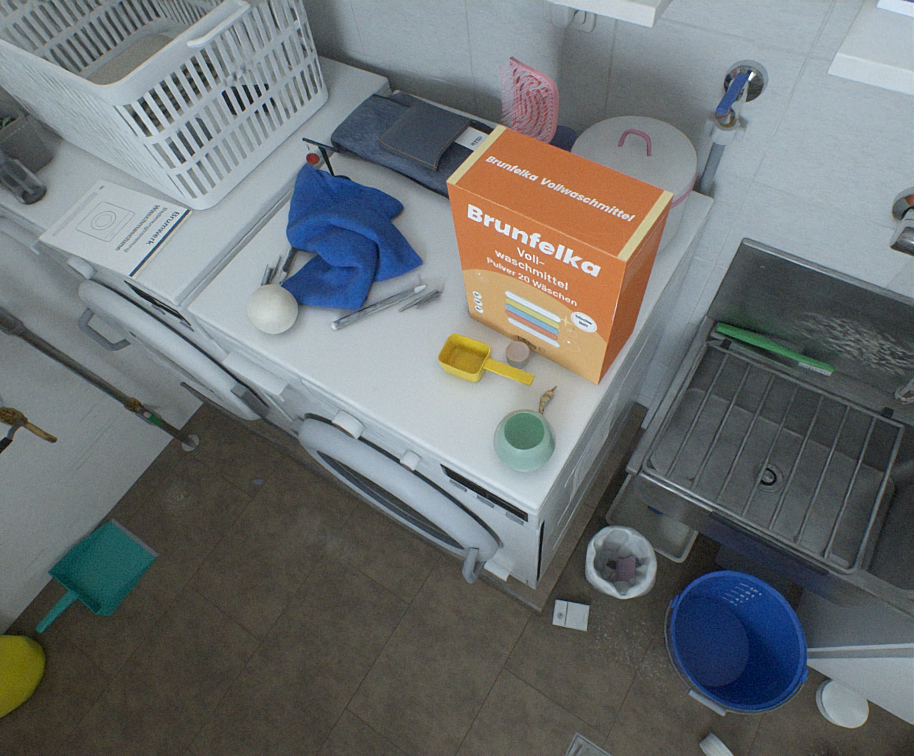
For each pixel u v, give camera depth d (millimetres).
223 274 863
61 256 1129
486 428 712
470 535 951
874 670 1112
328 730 1450
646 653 1467
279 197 947
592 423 755
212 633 1581
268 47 864
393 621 1556
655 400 1564
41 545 1607
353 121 933
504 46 898
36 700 1541
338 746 1432
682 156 718
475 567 1085
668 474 997
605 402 780
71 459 1566
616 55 810
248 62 847
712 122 772
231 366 885
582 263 542
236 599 1618
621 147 727
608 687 1440
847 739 1348
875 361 995
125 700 1522
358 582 1611
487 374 746
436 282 821
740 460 1205
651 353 1162
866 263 864
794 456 1199
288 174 950
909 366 963
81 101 795
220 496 1763
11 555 1537
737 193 888
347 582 1613
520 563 1134
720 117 721
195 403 1889
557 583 1564
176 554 1692
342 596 1597
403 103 952
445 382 746
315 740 1442
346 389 754
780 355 1093
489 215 569
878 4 459
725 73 748
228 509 1742
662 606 1515
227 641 1568
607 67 832
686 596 1418
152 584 1657
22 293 1262
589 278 554
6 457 1401
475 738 1415
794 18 655
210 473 1801
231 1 771
